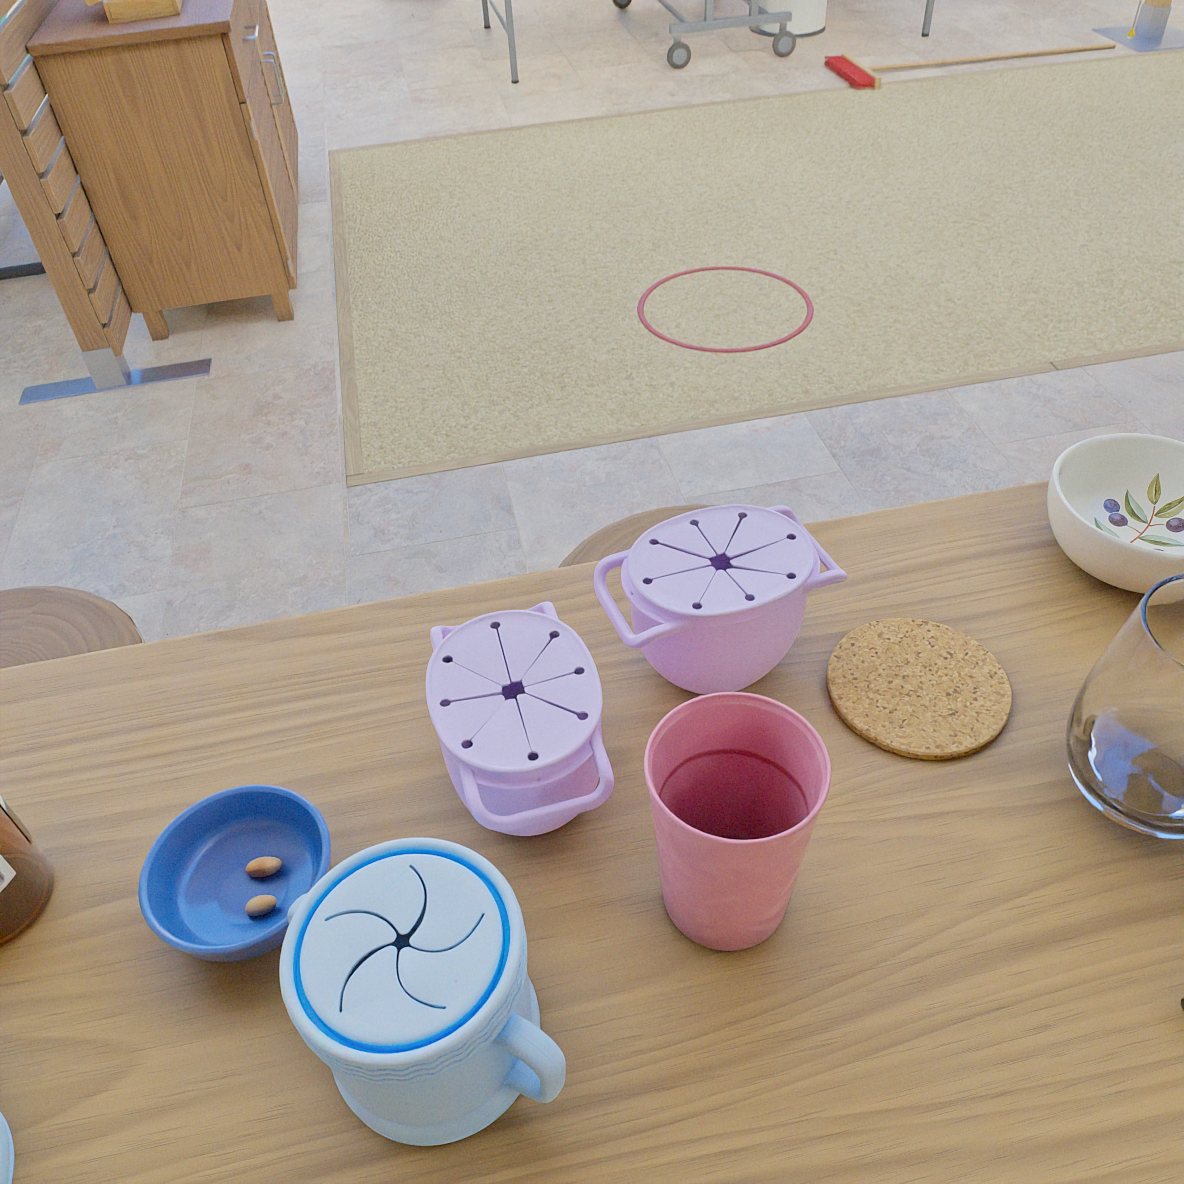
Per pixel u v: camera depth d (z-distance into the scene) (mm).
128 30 2494
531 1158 390
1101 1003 422
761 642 515
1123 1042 410
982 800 498
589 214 3583
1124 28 4897
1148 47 4668
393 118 4426
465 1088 369
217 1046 427
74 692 580
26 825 514
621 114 4315
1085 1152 381
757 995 433
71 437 2712
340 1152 395
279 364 2933
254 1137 400
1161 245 3217
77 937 467
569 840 493
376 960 361
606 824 499
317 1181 387
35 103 2468
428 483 2483
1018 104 4198
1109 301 2971
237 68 2609
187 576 2276
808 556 517
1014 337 2847
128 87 2582
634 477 2459
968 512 657
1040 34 4895
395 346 2974
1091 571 589
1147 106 4125
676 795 447
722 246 3348
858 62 4531
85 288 2673
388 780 524
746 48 4922
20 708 573
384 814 509
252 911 459
